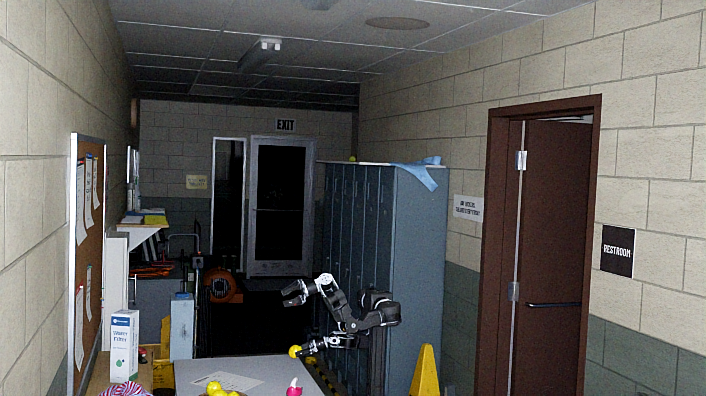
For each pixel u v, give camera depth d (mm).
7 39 1154
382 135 5601
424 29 3656
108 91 3453
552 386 3953
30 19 1352
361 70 5399
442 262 4316
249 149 9770
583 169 3918
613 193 2747
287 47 4434
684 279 2368
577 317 3978
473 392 3906
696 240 2320
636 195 2615
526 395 3896
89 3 2446
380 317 2872
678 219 2402
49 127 1618
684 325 2363
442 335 4343
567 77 3076
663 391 2453
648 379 2529
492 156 3779
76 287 2149
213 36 4139
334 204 5598
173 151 9454
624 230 2672
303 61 5036
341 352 5316
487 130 3811
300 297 2797
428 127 4649
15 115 1232
